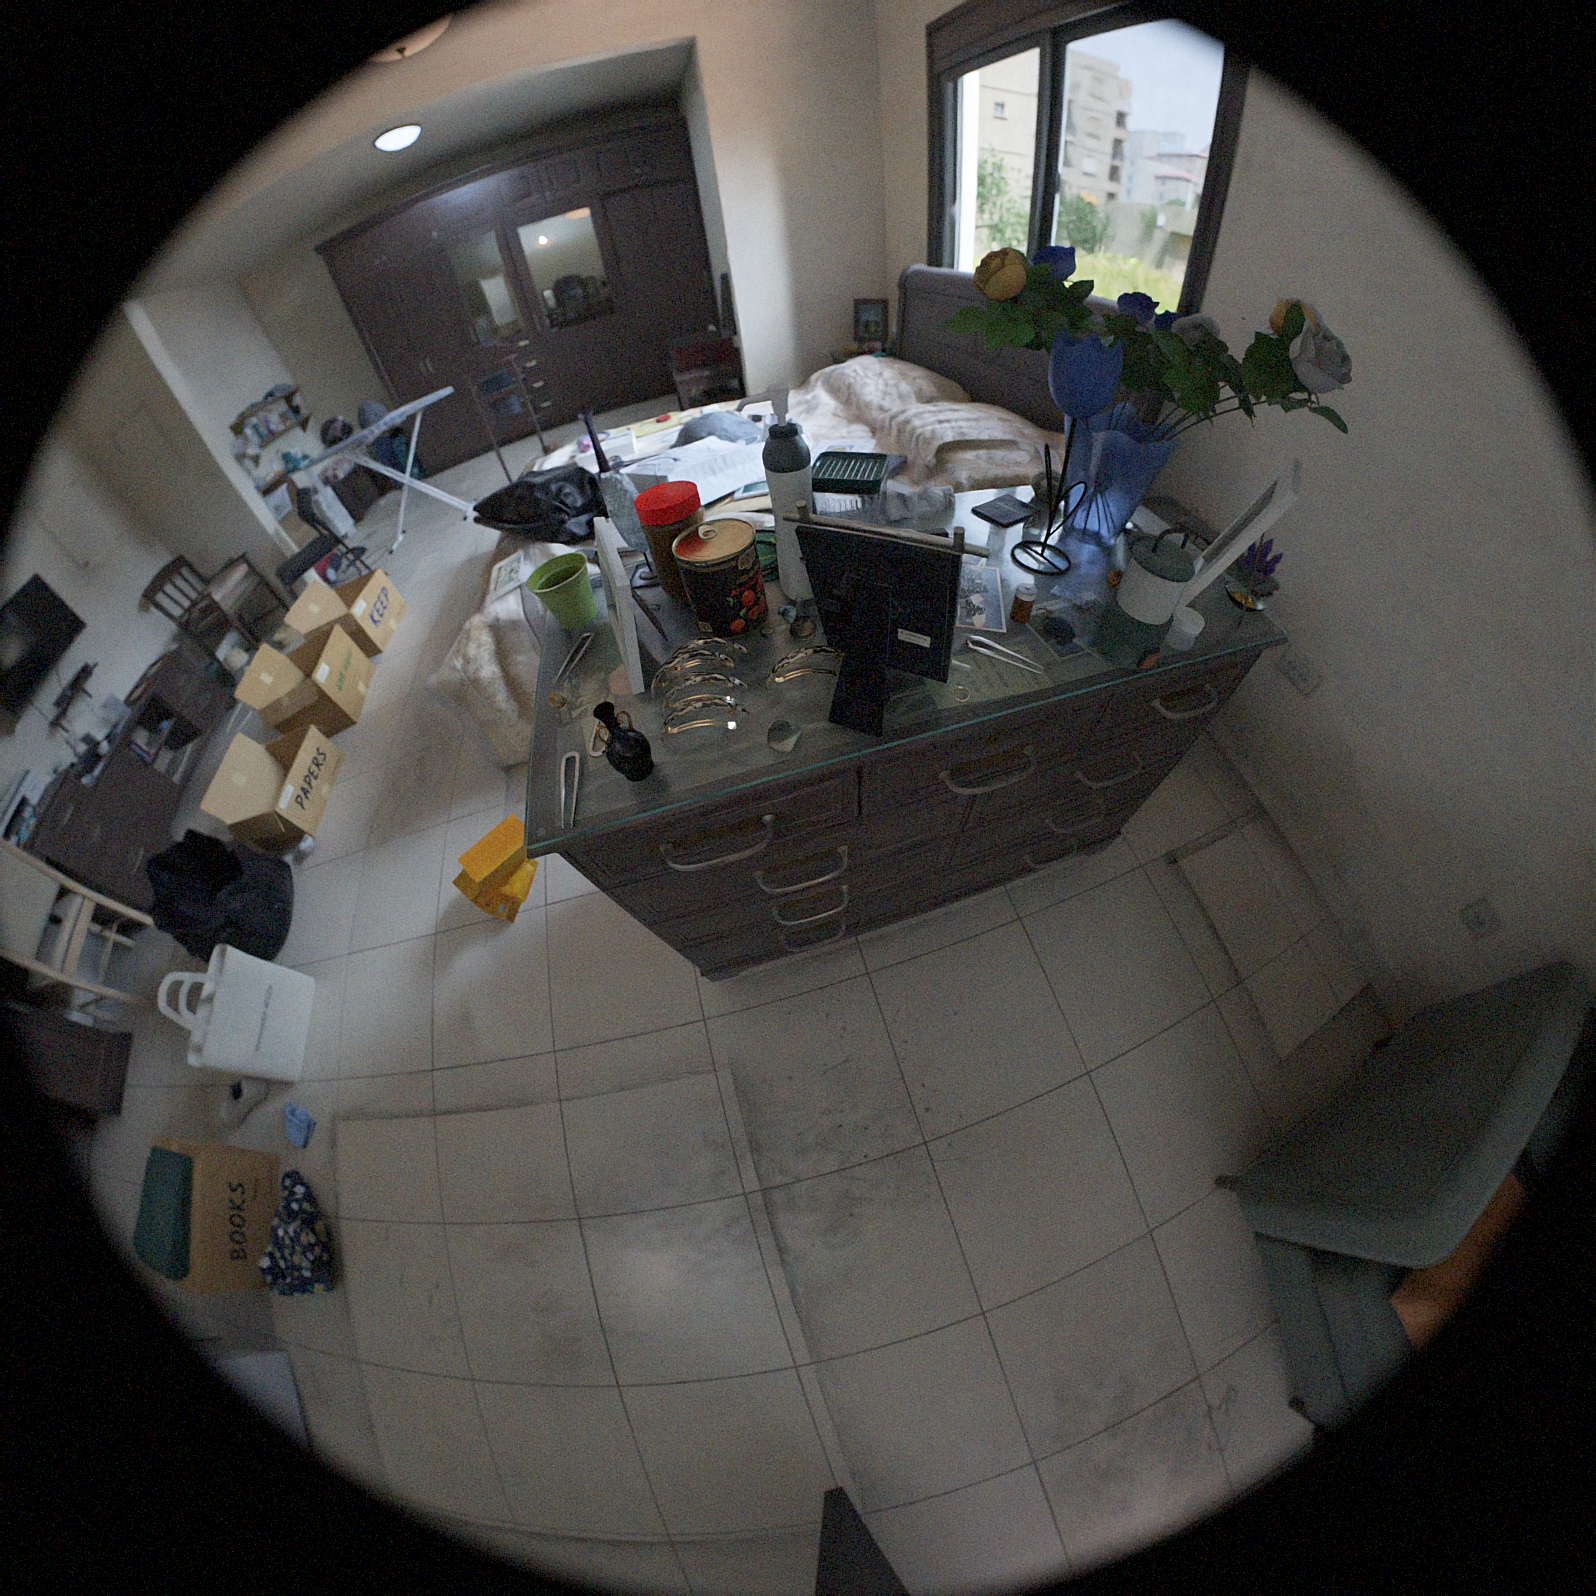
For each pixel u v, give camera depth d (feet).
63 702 3.392
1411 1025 2.117
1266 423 2.728
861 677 1.578
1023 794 2.477
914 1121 3.011
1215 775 4.273
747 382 8.623
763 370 8.457
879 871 2.744
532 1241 2.578
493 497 4.437
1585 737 1.045
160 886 3.075
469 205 7.014
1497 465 1.178
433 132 4.670
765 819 1.913
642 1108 3.173
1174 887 3.715
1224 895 3.600
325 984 3.740
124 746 4.335
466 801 4.896
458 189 6.549
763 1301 2.371
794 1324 2.267
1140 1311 1.990
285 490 8.748
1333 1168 1.473
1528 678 1.379
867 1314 2.279
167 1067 3.011
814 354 8.402
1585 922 1.047
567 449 6.398
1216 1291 1.924
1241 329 2.472
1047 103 2.535
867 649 1.518
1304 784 3.500
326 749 5.214
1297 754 3.521
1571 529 0.864
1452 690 1.955
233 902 3.338
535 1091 3.243
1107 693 1.785
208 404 6.244
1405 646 2.256
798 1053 3.353
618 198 8.304
